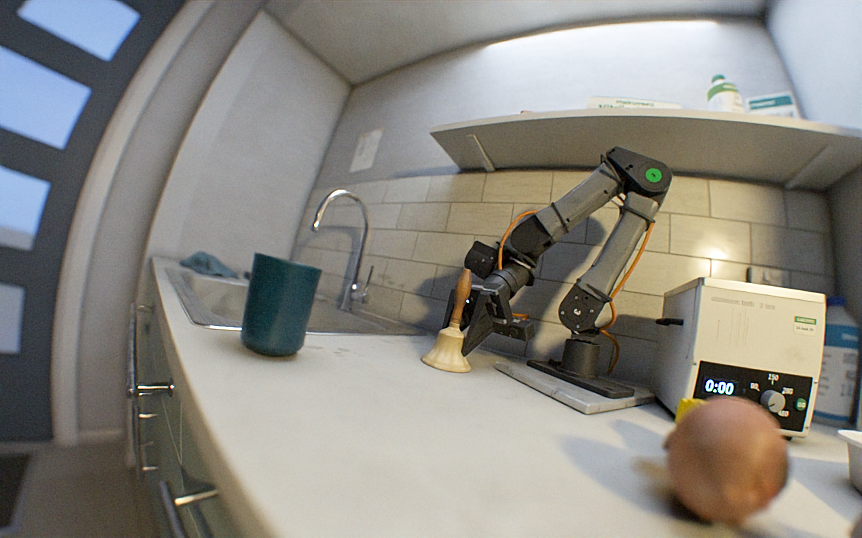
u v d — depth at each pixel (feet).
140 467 0.913
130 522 1.258
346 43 3.335
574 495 0.394
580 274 1.906
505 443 0.597
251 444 0.356
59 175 1.470
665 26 1.799
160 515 1.046
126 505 1.387
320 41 3.299
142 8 1.661
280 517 0.238
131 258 2.348
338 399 0.652
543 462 0.518
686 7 1.618
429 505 0.339
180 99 2.499
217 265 2.407
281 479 0.306
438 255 2.577
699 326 0.824
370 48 3.416
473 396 0.930
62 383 1.523
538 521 0.323
